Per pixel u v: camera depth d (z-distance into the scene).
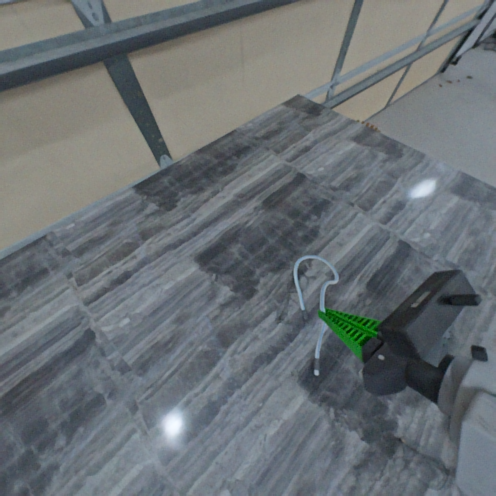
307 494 0.300
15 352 0.402
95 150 0.662
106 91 0.579
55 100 0.526
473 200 0.562
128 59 0.555
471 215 0.538
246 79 0.837
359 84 1.406
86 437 0.337
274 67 0.884
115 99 0.604
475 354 0.172
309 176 0.621
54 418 0.350
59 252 0.510
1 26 0.407
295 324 0.416
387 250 0.493
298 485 0.305
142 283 0.466
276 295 0.446
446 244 0.497
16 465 0.323
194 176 0.632
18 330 0.422
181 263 0.488
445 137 1.802
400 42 1.400
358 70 1.291
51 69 0.445
